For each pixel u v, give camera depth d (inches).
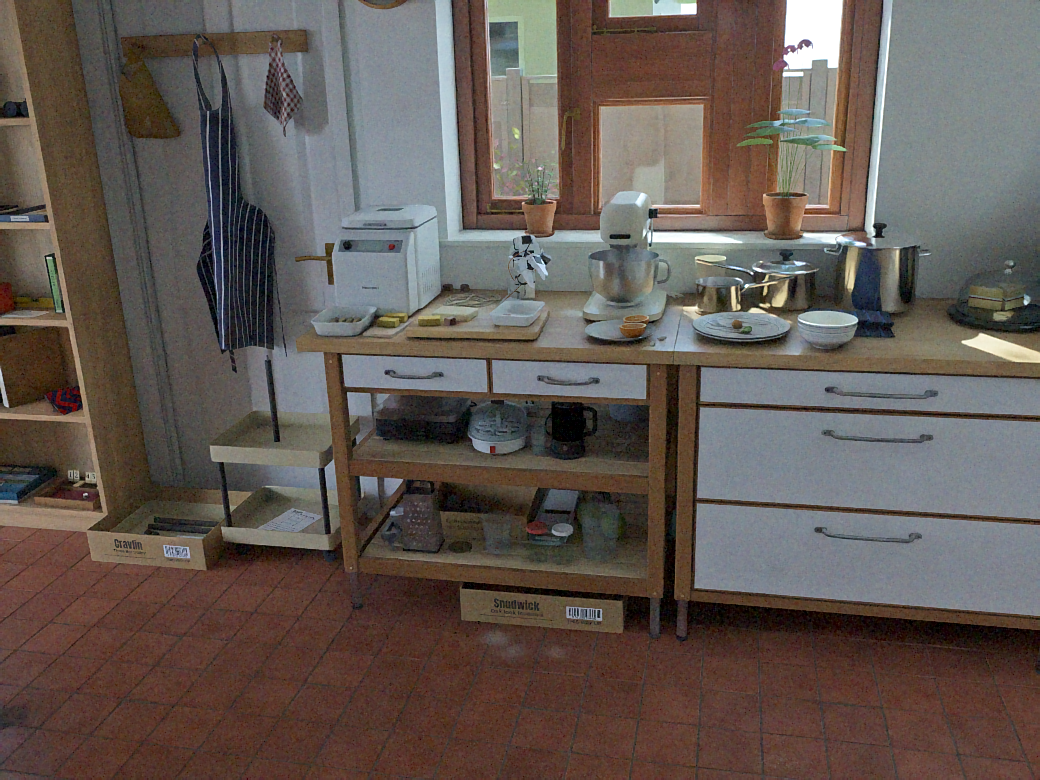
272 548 137.50
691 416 103.53
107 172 136.80
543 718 100.53
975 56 109.35
